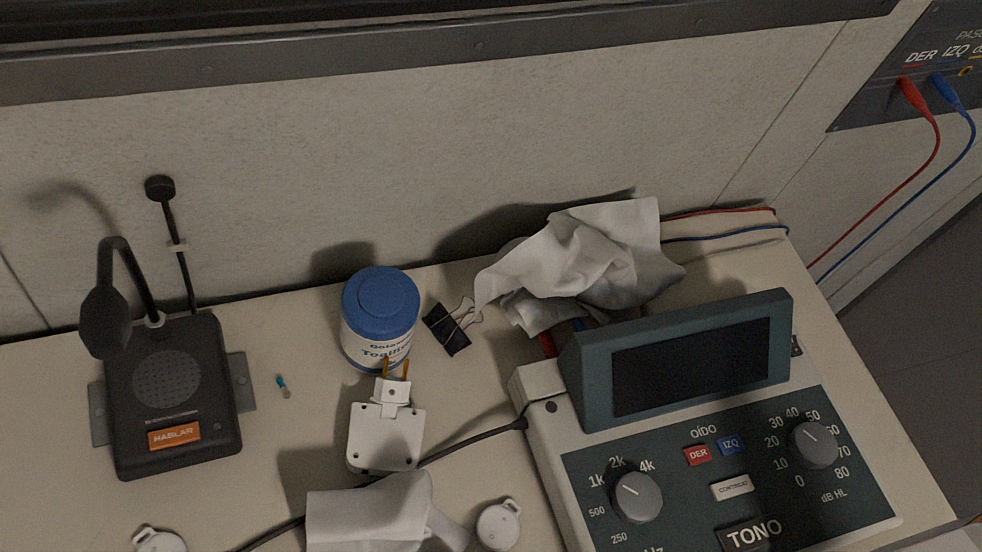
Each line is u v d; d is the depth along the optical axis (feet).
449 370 2.540
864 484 2.412
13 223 1.980
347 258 2.622
